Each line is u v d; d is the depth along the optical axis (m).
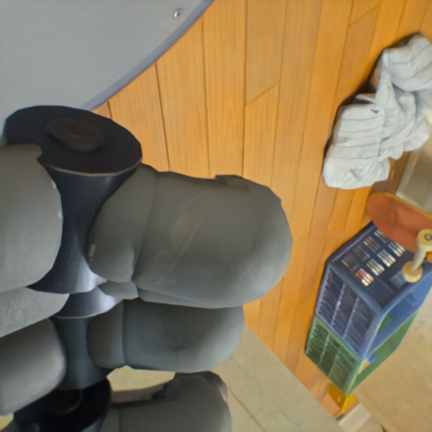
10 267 0.059
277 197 0.074
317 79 1.392
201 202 0.065
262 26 1.134
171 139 1.174
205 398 0.104
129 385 1.080
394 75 1.554
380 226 2.189
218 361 0.099
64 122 0.066
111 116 1.028
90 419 0.102
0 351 0.090
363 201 2.142
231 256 0.064
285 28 1.186
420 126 1.708
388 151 1.759
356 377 2.915
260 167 1.483
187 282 0.066
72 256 0.065
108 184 0.062
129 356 0.097
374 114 1.555
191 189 0.065
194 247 0.064
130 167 0.064
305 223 1.915
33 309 0.080
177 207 0.064
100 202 0.063
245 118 1.298
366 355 2.523
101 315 0.096
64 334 0.096
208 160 1.313
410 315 2.589
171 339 0.096
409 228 2.096
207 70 1.112
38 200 0.059
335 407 4.948
